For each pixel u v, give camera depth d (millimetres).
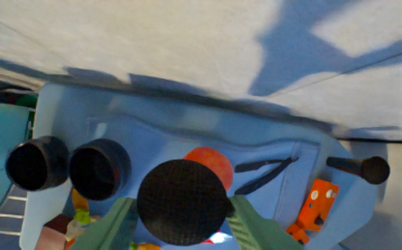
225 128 337
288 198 350
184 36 127
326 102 227
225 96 318
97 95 305
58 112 290
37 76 347
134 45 151
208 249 323
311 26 84
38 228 270
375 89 132
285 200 349
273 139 351
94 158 292
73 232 215
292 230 328
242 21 97
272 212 345
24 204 649
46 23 104
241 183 337
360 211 391
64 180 251
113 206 83
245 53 140
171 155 319
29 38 133
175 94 376
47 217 275
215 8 89
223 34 116
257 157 341
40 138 228
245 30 106
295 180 353
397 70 92
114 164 226
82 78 326
